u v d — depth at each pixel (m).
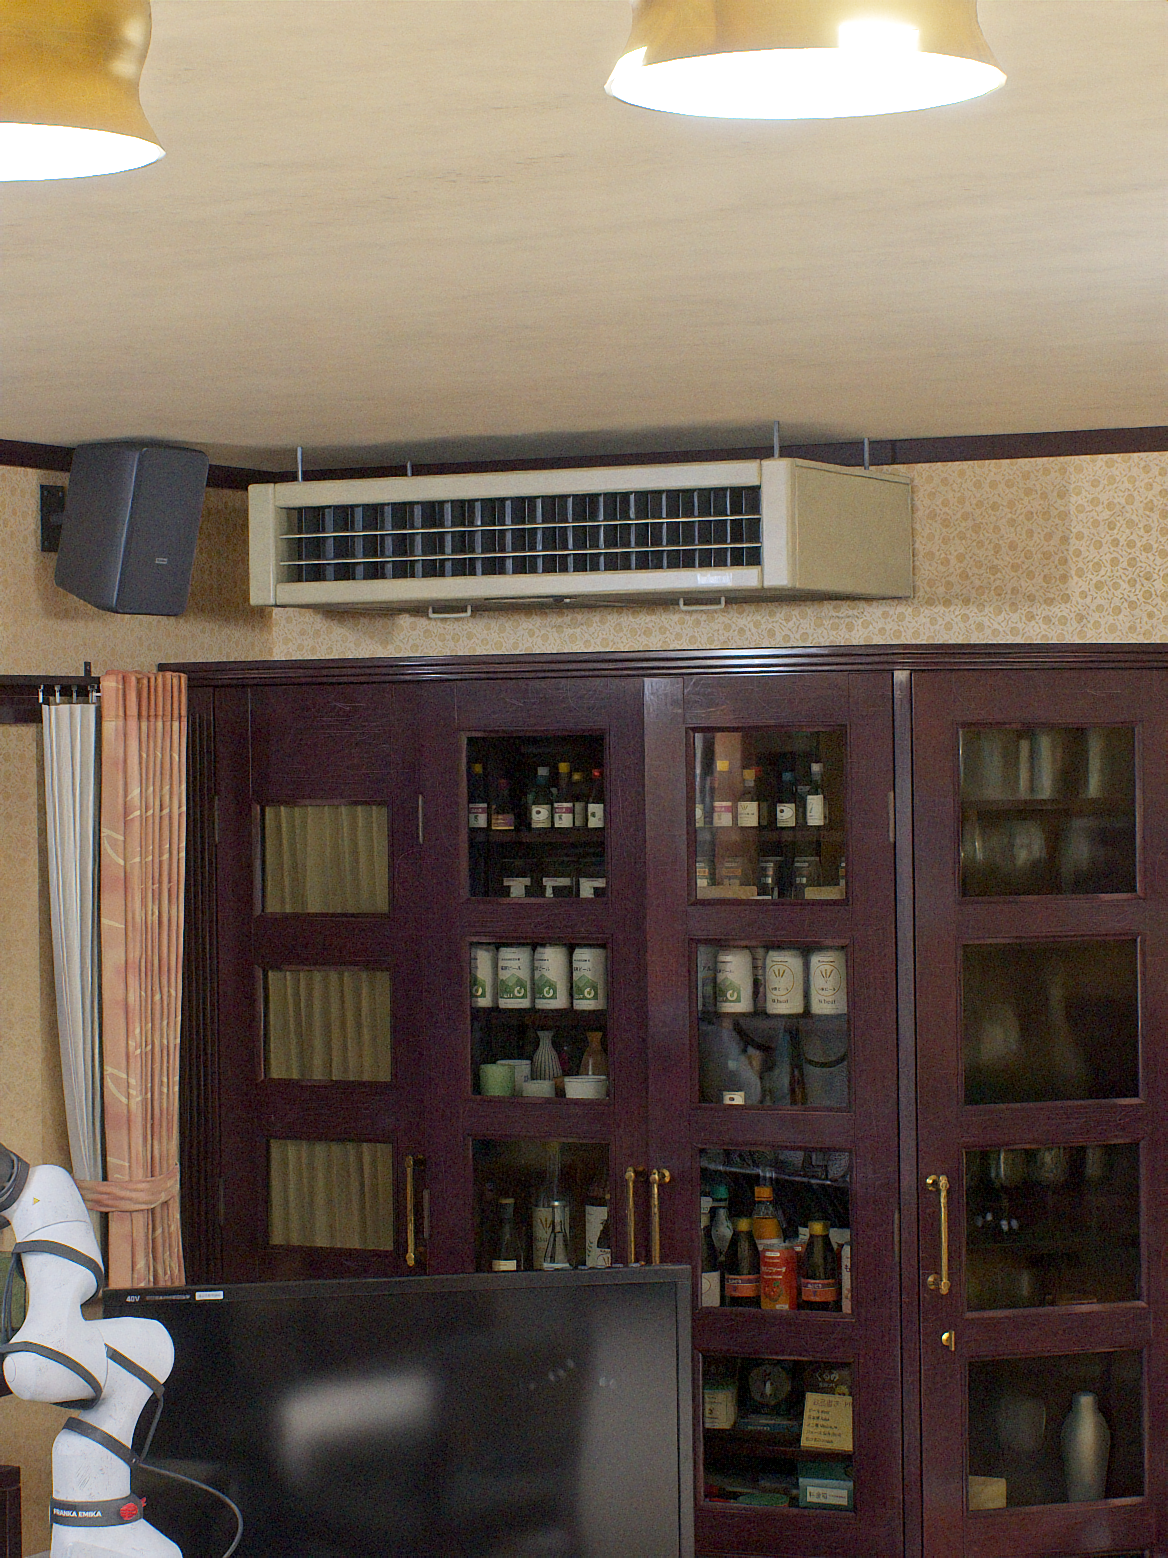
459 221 3.977
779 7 1.250
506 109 3.288
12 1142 6.762
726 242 4.171
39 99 1.376
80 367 5.413
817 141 3.484
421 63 3.063
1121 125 3.417
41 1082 6.735
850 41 1.243
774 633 7.015
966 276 4.502
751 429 6.619
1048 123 3.401
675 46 1.262
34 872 6.734
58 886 6.676
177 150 3.486
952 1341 6.468
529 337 5.100
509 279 4.471
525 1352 5.993
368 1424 5.940
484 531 6.691
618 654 6.665
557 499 6.684
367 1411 5.939
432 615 6.934
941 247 4.237
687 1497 6.046
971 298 4.724
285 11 2.841
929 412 6.330
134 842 6.687
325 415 6.233
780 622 7.010
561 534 6.681
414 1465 5.956
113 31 1.400
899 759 6.467
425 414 6.239
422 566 6.734
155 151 1.444
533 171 3.641
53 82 1.382
